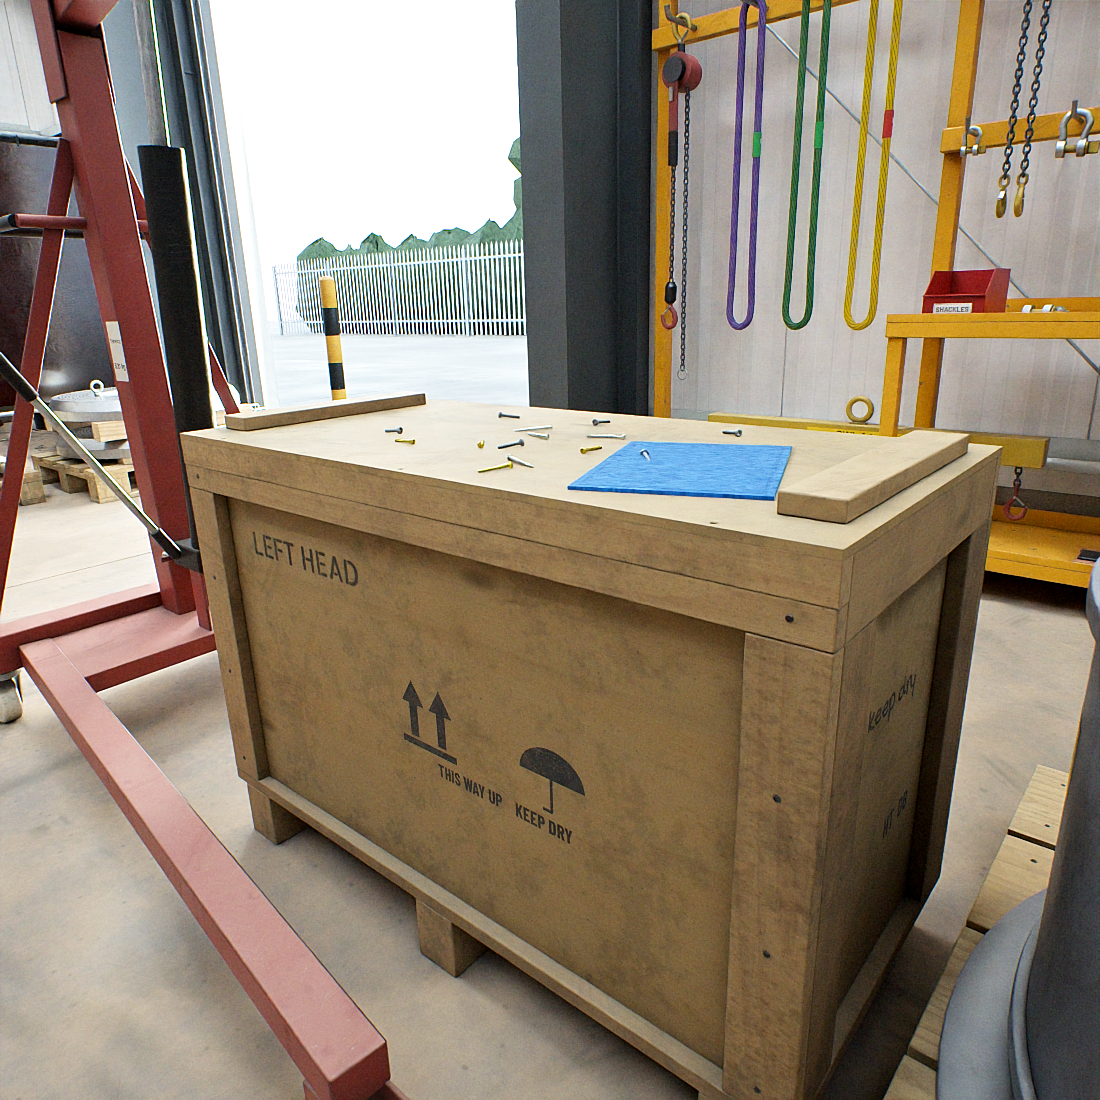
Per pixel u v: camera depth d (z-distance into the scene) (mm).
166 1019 975
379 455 928
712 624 650
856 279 2773
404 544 894
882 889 893
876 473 671
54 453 4088
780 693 602
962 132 2203
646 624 696
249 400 5439
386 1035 945
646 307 3314
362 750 1068
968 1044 775
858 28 2578
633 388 3225
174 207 1424
